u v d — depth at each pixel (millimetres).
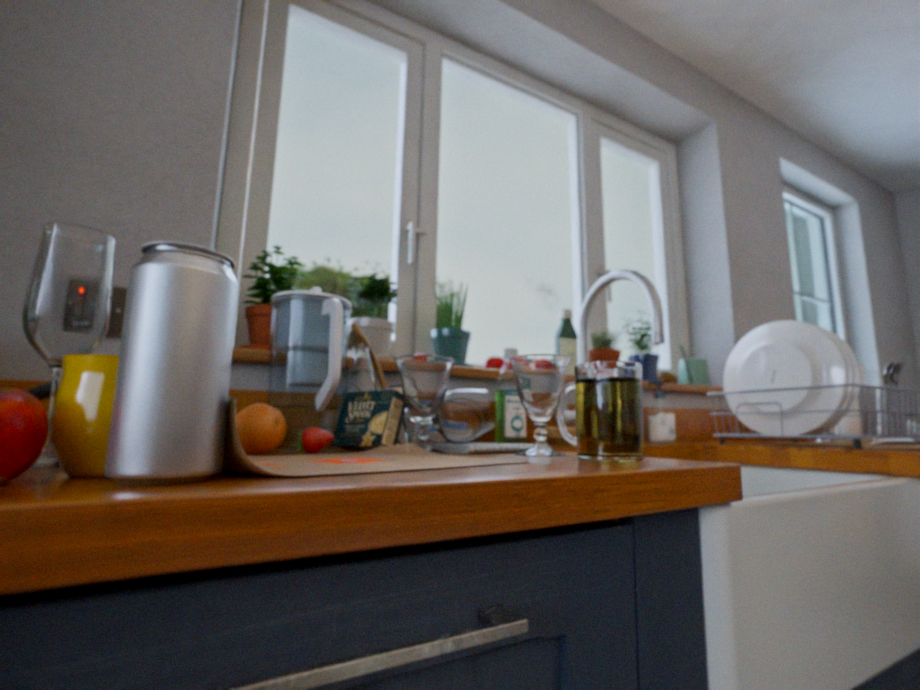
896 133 2081
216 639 262
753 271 1724
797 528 552
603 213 1625
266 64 1096
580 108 1622
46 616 228
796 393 978
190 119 824
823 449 883
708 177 1740
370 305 1026
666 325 1732
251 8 1083
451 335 1083
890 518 683
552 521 361
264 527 260
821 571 567
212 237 836
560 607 385
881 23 1516
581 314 1108
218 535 249
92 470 312
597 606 404
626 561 428
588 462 515
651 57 1574
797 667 515
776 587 515
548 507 361
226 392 318
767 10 1473
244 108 1046
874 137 2111
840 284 2336
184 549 240
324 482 310
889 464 781
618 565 423
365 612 306
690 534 478
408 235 1224
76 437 305
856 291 2289
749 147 1835
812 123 2018
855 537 621
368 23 1251
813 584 554
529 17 1298
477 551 353
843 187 2259
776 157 1941
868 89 1812
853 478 832
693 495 450
